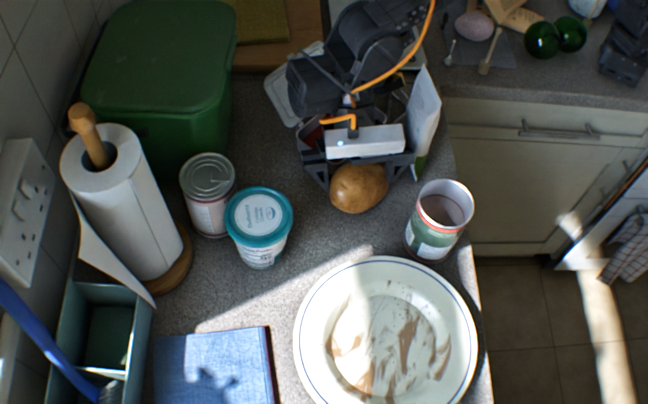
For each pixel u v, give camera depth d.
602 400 1.531
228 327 0.693
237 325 0.696
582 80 0.982
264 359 0.665
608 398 1.534
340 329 0.685
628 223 1.353
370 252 0.761
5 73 0.515
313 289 0.692
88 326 0.668
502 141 1.127
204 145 0.714
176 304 0.705
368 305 0.704
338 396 0.624
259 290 0.723
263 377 0.652
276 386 0.656
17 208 0.491
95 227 0.586
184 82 0.645
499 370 1.582
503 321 1.669
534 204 1.379
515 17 1.029
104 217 0.553
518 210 1.405
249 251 0.679
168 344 0.666
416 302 0.705
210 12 0.718
